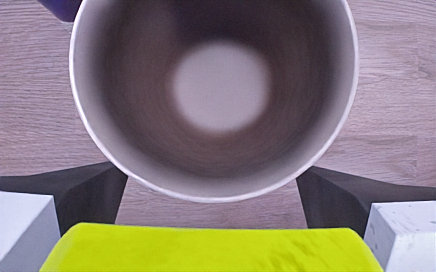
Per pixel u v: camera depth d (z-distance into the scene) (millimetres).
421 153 365
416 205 63
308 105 126
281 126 150
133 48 137
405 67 361
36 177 82
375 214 63
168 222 373
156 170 101
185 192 94
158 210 373
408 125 364
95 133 94
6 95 371
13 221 54
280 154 113
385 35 360
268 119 176
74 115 370
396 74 362
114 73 121
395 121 364
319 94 115
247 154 147
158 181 96
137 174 94
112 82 119
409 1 358
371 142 366
